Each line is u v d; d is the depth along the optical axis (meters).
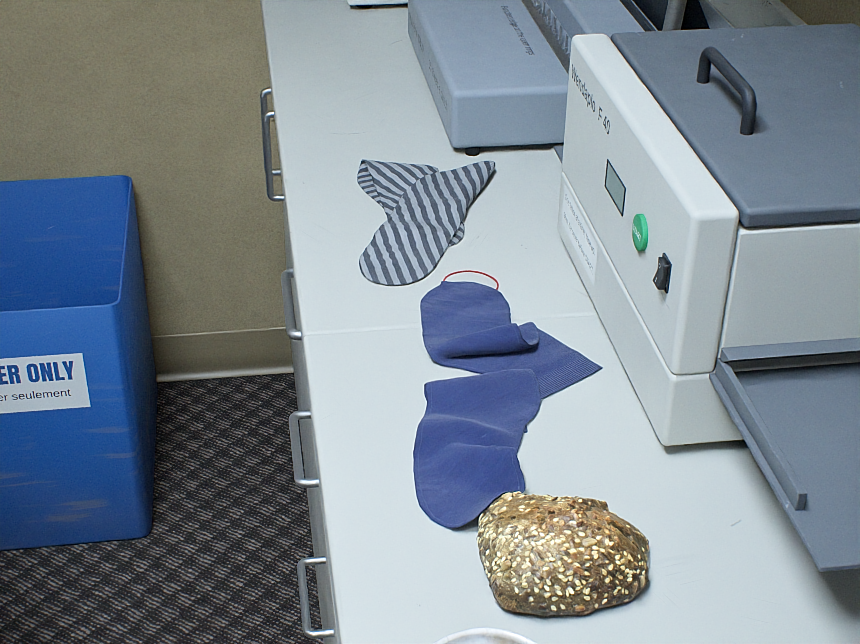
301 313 1.131
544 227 1.267
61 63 2.199
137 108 2.262
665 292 0.918
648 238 0.955
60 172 2.304
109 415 2.031
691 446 0.979
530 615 0.829
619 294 1.041
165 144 2.305
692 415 0.947
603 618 0.828
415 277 1.177
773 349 0.916
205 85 2.258
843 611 0.836
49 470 2.069
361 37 1.698
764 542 0.890
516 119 1.384
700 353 0.917
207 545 2.164
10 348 1.940
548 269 1.199
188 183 2.352
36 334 1.934
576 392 1.036
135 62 2.218
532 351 1.080
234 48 2.231
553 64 1.426
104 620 2.018
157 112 2.271
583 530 0.837
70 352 1.959
